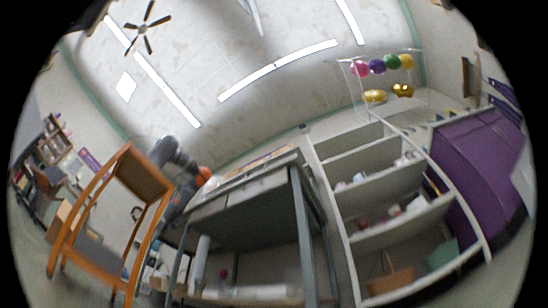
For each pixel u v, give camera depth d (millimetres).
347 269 982
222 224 1054
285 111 2641
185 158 1052
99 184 1777
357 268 944
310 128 2530
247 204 883
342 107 2470
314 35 1468
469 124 321
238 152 3349
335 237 1197
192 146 3151
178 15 898
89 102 1293
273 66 1935
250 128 2913
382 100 1380
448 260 379
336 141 1372
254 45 1659
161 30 1033
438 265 419
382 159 1112
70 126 916
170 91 2059
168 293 723
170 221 1028
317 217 1192
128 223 2303
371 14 830
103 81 1264
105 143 1961
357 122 1955
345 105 2445
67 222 174
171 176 3804
